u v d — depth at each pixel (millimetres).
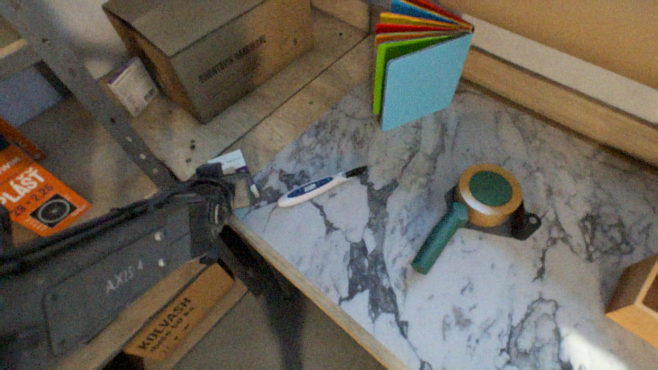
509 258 629
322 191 707
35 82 849
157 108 874
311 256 649
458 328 572
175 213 304
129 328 966
